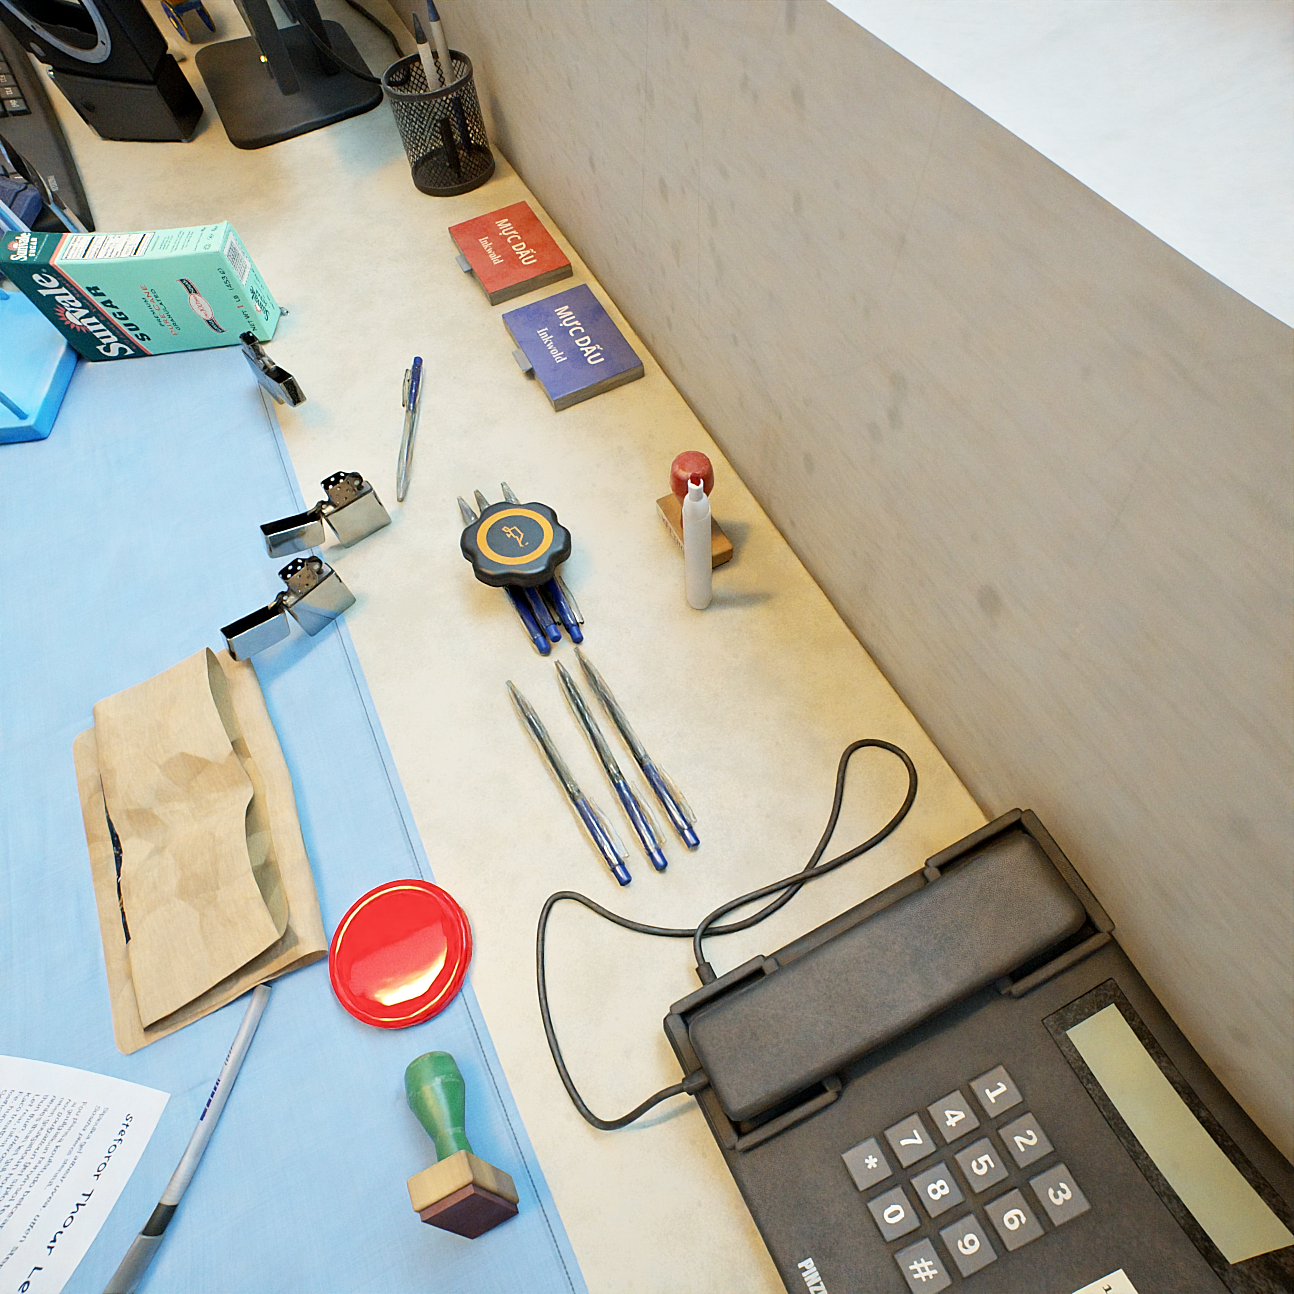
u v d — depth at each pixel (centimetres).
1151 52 24.4
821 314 38.0
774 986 33.9
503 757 47.0
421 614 52.3
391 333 65.8
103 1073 40.0
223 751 46.1
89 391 65.5
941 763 45.0
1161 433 23.1
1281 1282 29.5
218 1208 36.8
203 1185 37.3
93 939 43.3
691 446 57.6
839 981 33.0
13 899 44.7
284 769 46.5
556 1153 37.2
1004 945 32.3
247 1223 36.5
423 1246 35.5
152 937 41.4
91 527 58.0
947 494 34.9
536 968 41.0
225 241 59.3
